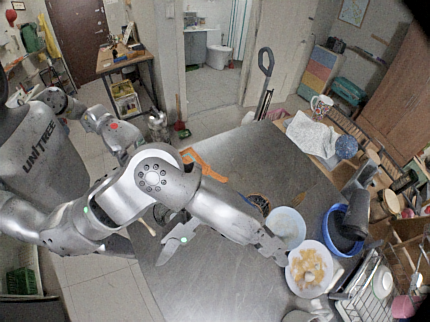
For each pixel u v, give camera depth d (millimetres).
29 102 224
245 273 341
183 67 1337
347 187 479
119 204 135
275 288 313
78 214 141
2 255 631
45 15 1239
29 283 612
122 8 1902
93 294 806
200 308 291
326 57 1669
